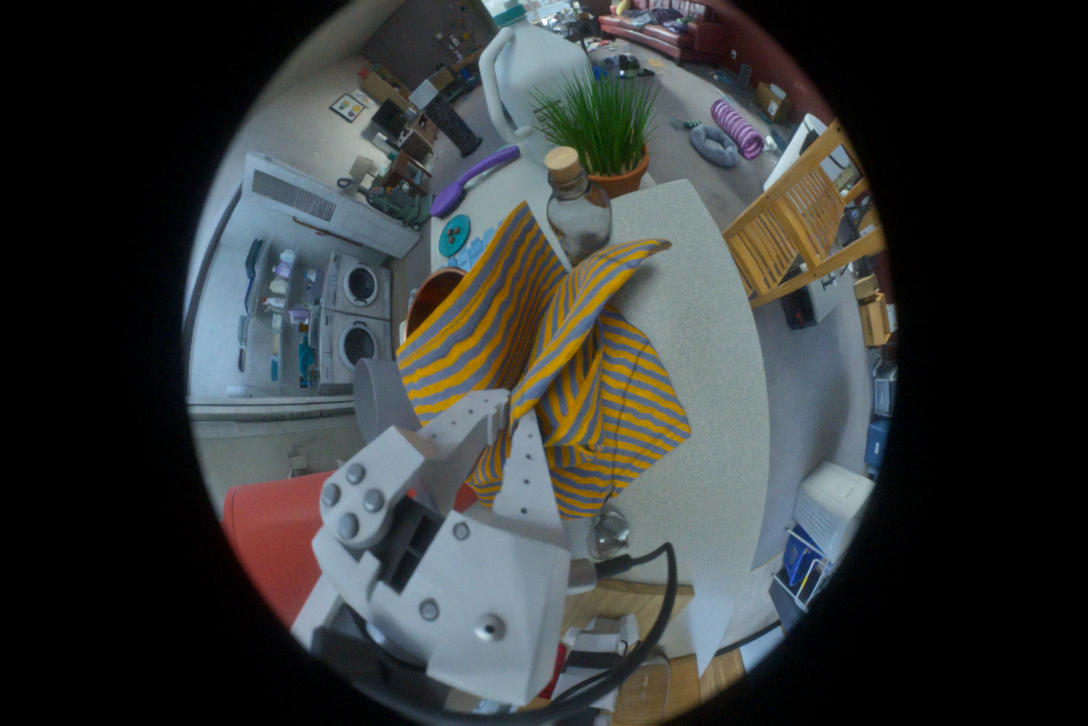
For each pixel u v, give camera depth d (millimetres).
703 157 781
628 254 76
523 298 115
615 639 63
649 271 143
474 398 87
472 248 307
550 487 56
